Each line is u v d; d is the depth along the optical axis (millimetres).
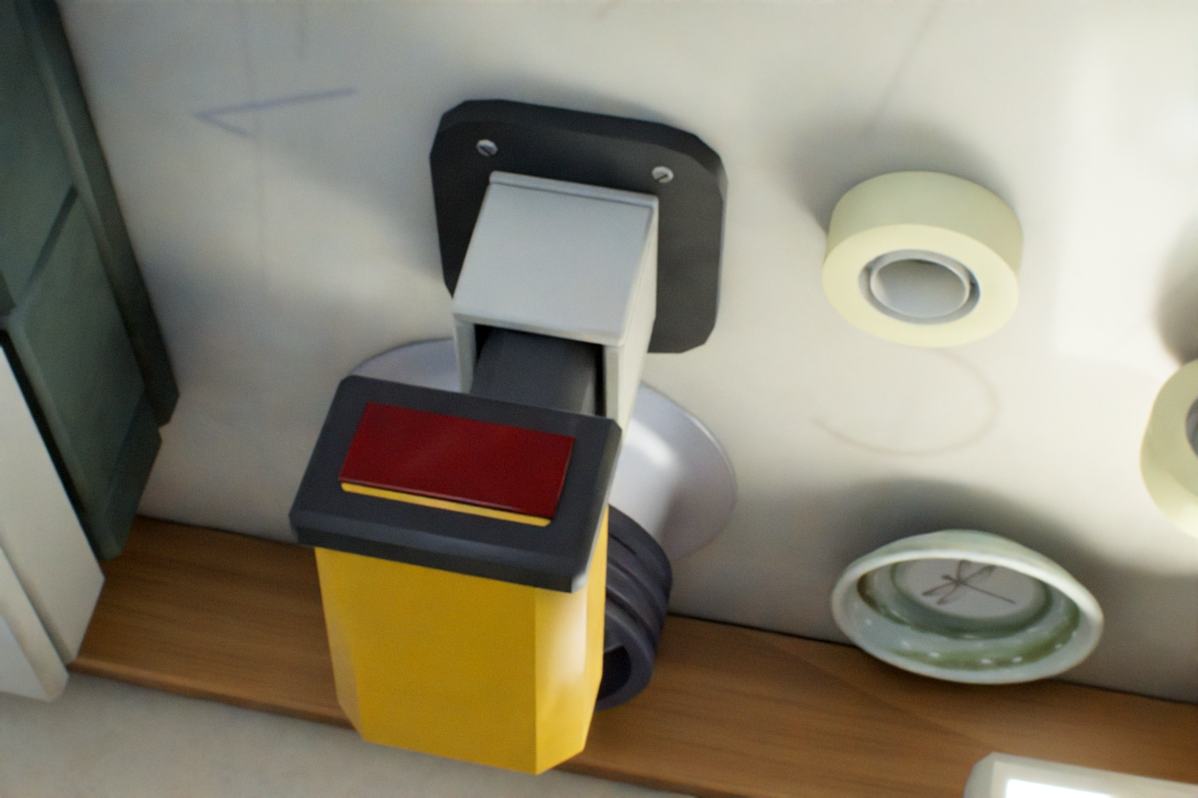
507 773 763
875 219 535
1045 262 560
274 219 621
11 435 575
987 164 531
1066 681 764
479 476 451
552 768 758
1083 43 487
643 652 651
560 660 477
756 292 600
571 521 446
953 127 522
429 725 503
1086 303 571
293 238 627
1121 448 627
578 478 454
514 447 457
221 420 733
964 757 746
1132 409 609
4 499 577
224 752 769
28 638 613
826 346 615
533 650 467
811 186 554
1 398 564
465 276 544
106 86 582
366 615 471
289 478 758
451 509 448
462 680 483
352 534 446
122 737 773
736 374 638
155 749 770
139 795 759
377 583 460
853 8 494
